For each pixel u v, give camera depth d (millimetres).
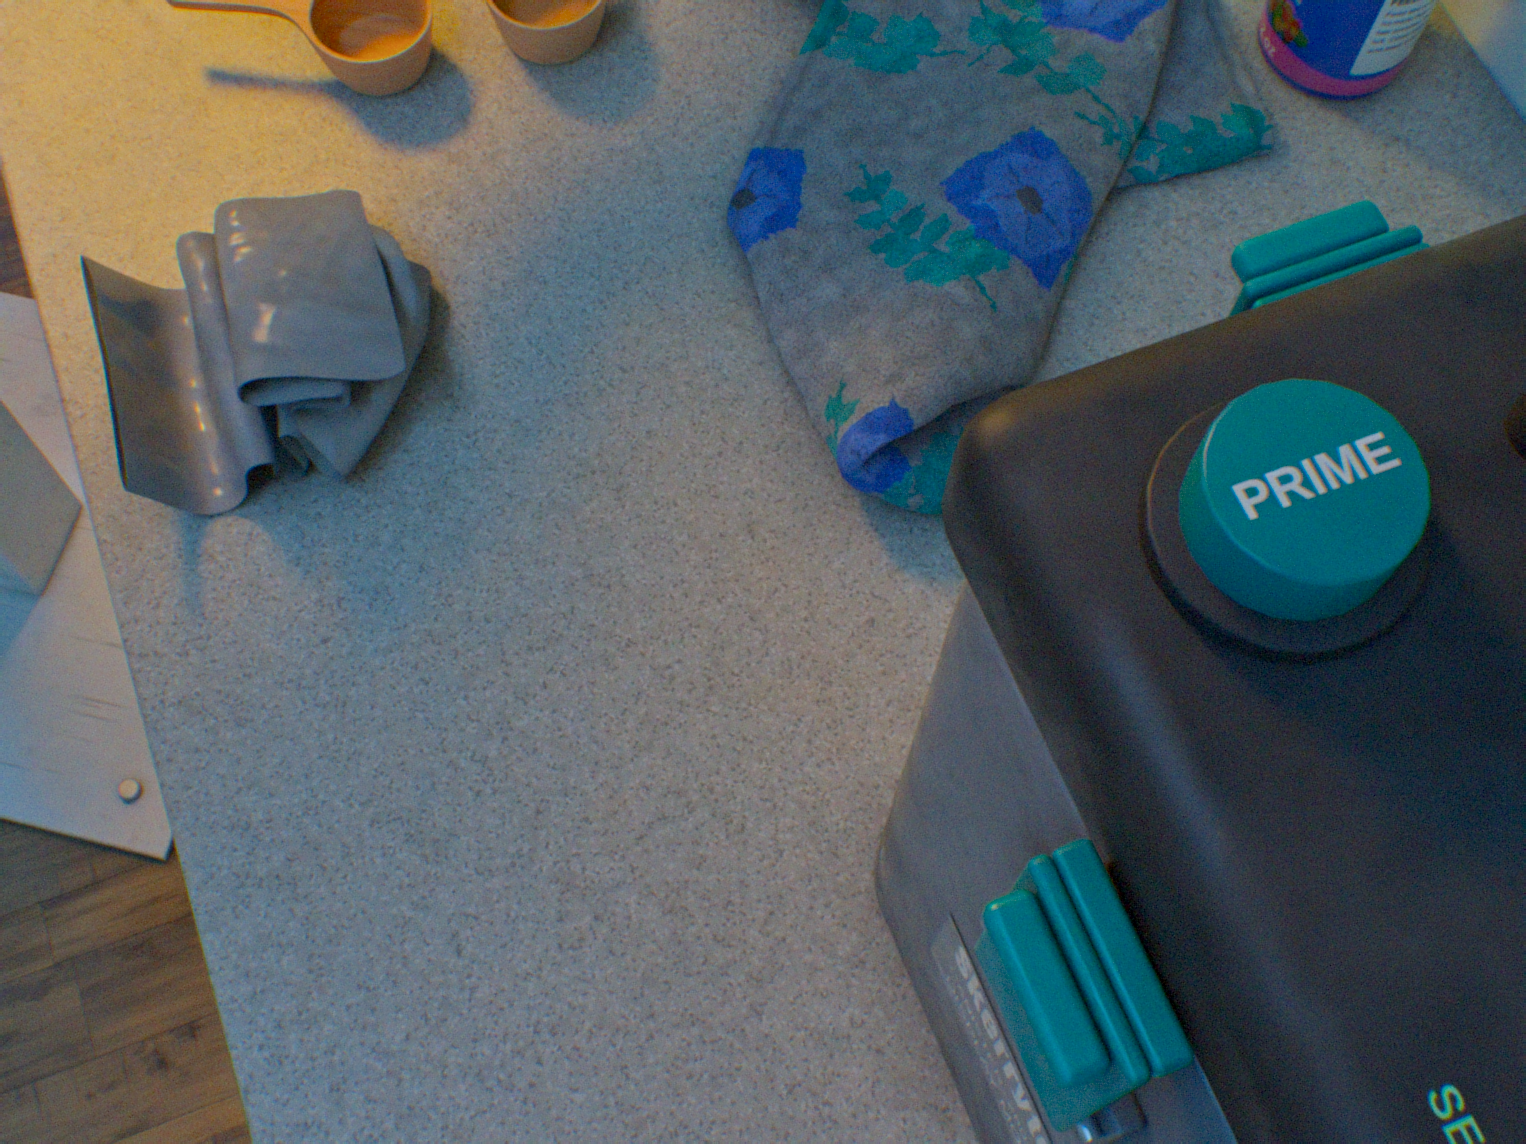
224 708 625
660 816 610
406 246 709
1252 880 287
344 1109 568
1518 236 342
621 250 709
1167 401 324
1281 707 299
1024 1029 364
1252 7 767
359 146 730
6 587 1599
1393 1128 270
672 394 681
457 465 667
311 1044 576
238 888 598
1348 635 298
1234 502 291
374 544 653
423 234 711
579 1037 578
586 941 592
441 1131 565
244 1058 574
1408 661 303
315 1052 575
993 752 381
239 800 611
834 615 643
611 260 707
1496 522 314
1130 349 693
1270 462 294
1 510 1495
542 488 664
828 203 697
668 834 608
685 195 721
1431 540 313
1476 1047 275
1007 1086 486
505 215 716
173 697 627
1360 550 287
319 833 606
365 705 626
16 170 722
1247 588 295
